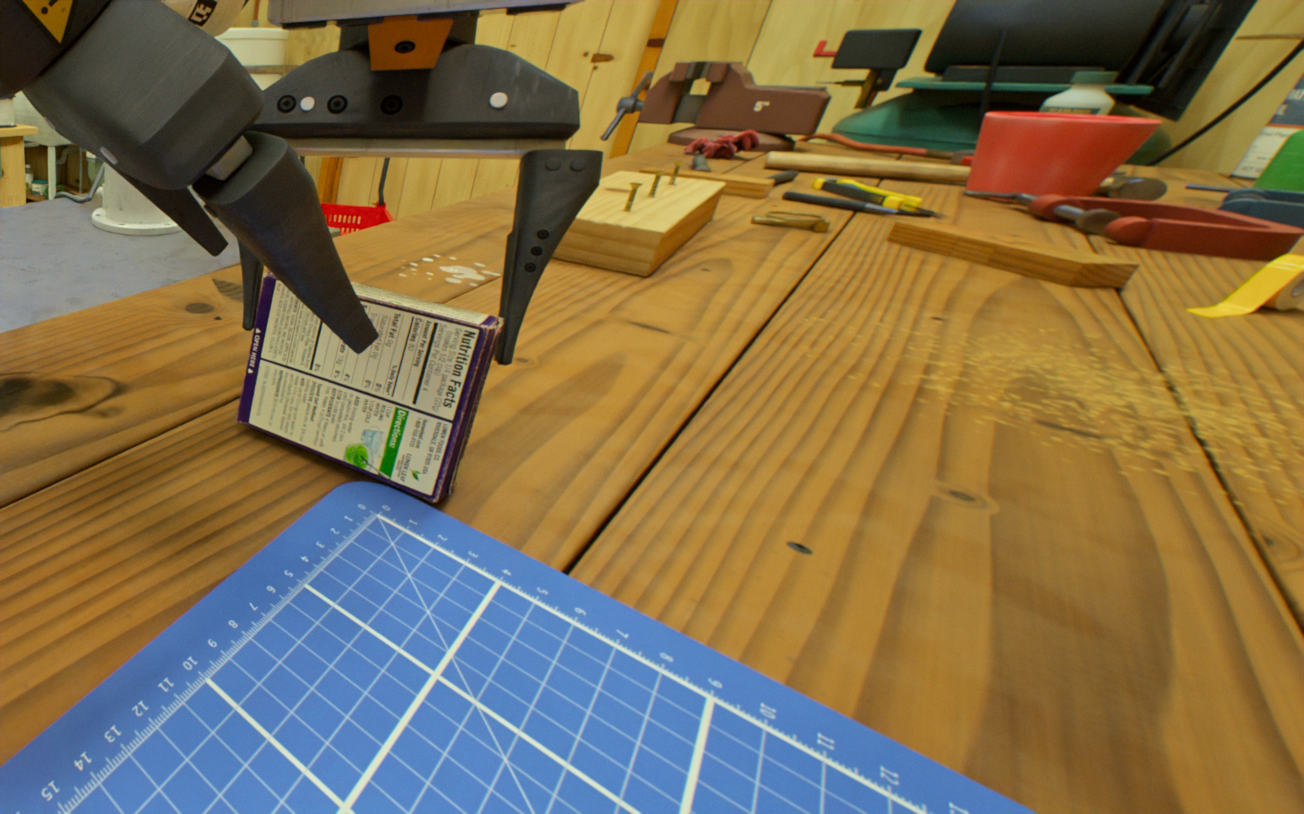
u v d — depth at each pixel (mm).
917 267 497
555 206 224
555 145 229
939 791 142
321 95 254
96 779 144
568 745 151
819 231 594
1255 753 152
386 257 523
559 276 478
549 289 452
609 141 2081
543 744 151
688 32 1808
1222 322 395
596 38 2049
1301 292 409
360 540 215
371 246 553
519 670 169
